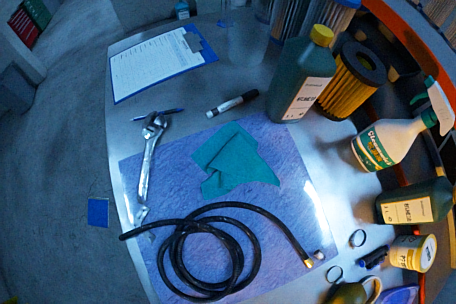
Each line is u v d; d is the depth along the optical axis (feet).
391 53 1.739
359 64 0.884
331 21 0.973
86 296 2.788
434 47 0.632
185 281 0.939
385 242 1.020
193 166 1.232
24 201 3.491
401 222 0.835
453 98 0.540
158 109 1.383
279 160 1.251
